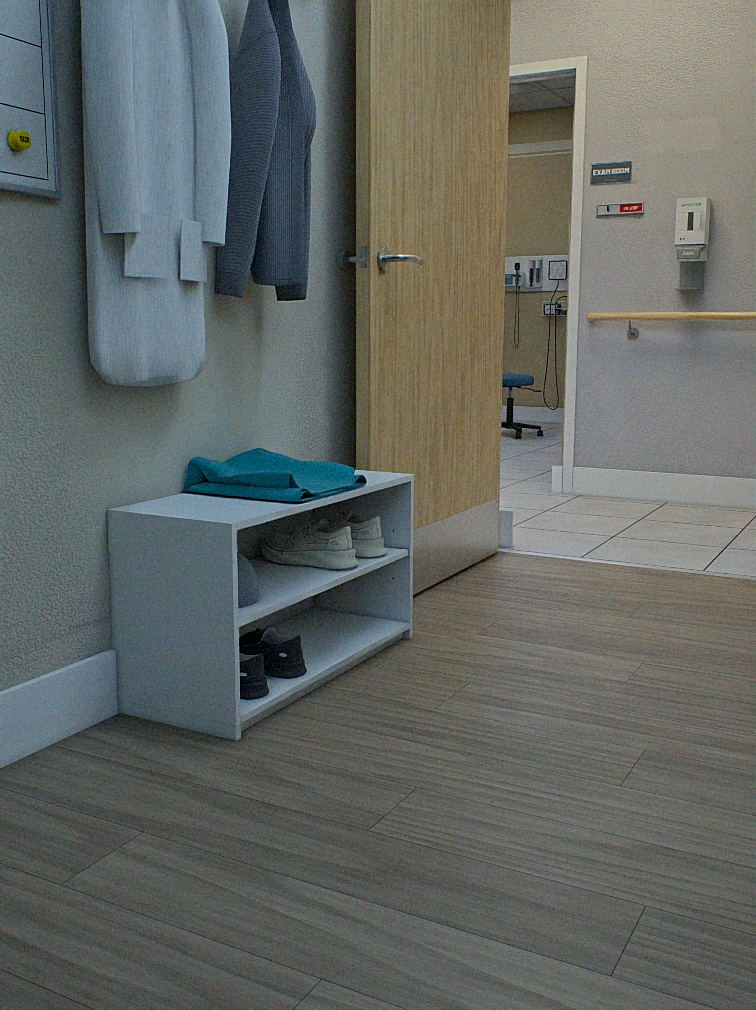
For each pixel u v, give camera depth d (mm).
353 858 1547
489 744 1977
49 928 1363
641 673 2393
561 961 1295
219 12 2052
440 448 3151
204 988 1240
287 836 1614
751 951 1317
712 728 2061
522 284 8929
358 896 1443
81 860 1539
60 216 1900
